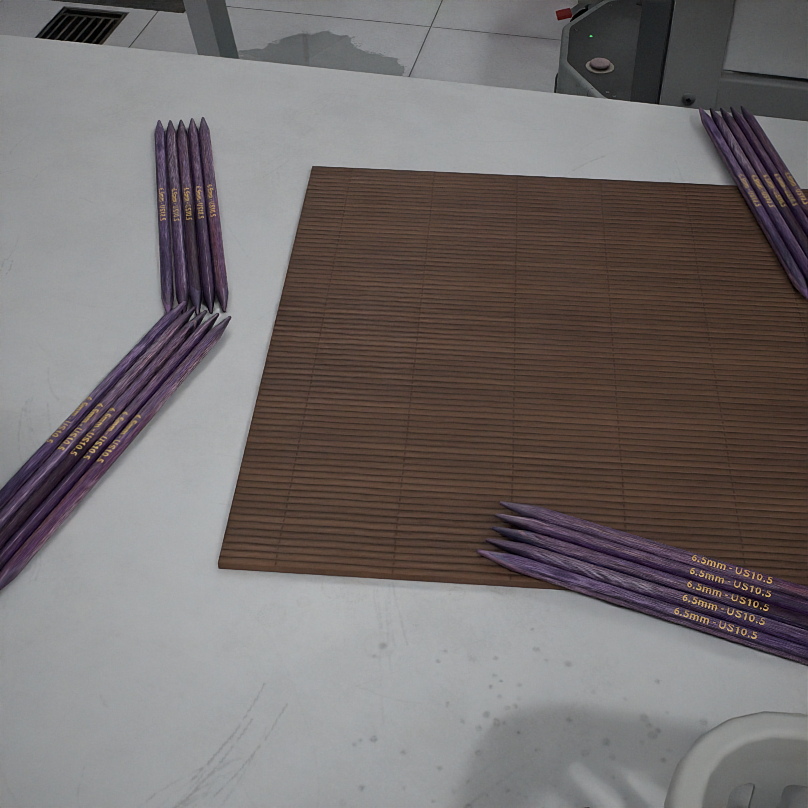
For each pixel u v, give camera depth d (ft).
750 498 1.793
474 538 1.736
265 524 1.753
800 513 1.772
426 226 2.284
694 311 2.106
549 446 1.869
